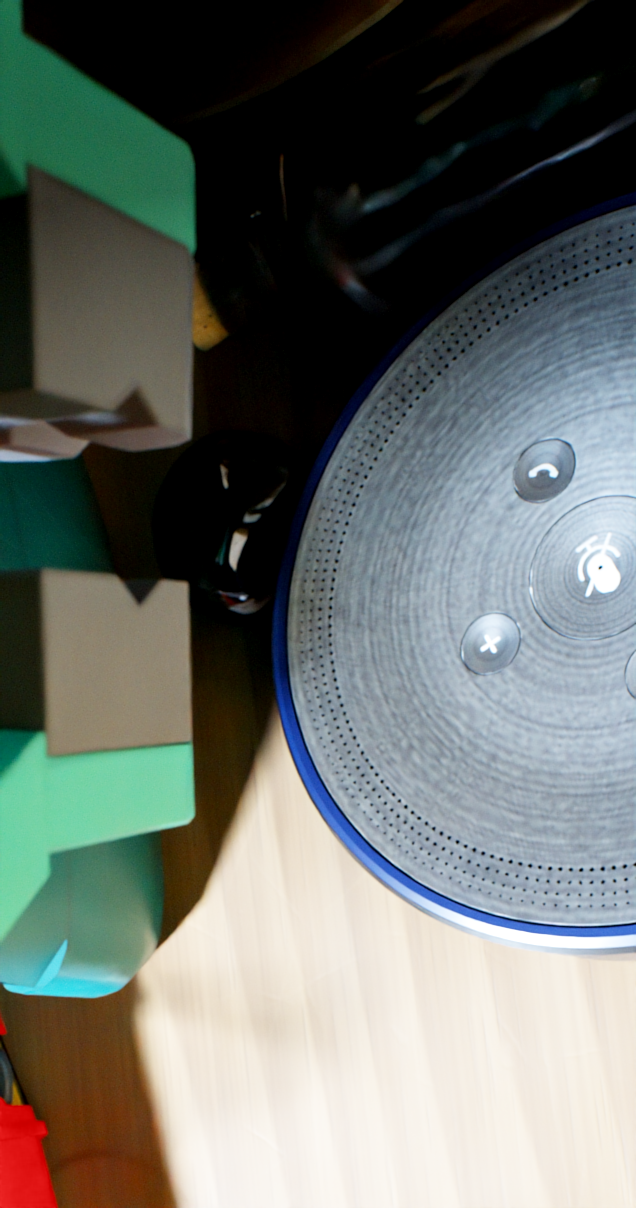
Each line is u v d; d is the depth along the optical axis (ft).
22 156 0.176
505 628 0.648
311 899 0.814
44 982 0.782
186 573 0.794
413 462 0.680
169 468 0.888
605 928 0.615
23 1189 0.889
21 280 0.184
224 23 0.800
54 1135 0.937
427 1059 0.764
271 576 0.787
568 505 0.630
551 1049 0.720
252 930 0.839
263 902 0.835
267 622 0.838
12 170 0.175
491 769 0.651
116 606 0.214
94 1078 0.916
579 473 0.627
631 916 0.608
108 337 0.200
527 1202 0.726
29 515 0.816
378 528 0.692
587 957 0.663
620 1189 0.696
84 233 0.191
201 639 0.869
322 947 0.808
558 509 0.633
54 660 0.201
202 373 0.874
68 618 0.203
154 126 0.201
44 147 0.180
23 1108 0.923
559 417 0.634
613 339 0.619
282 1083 0.823
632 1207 0.692
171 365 0.217
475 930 0.657
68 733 0.207
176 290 0.214
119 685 0.218
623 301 0.617
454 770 0.663
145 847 0.843
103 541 0.895
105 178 0.193
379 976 0.784
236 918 0.847
